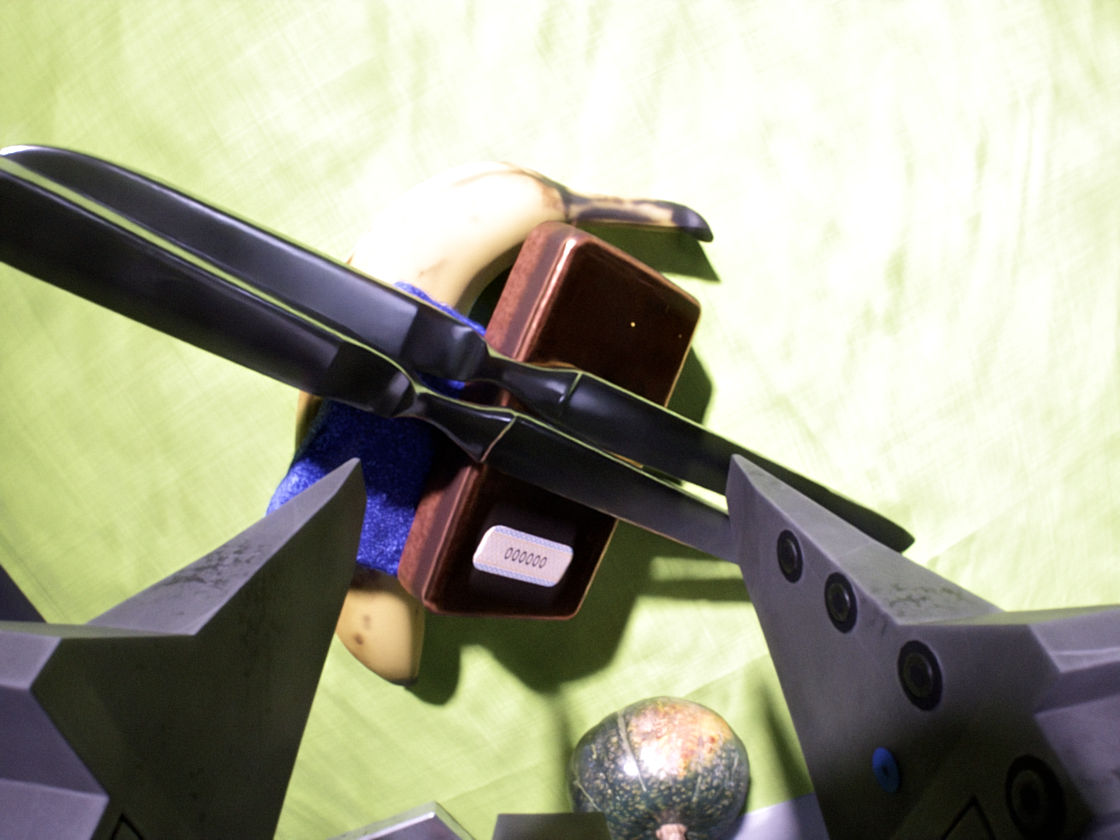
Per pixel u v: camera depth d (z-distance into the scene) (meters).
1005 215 0.212
